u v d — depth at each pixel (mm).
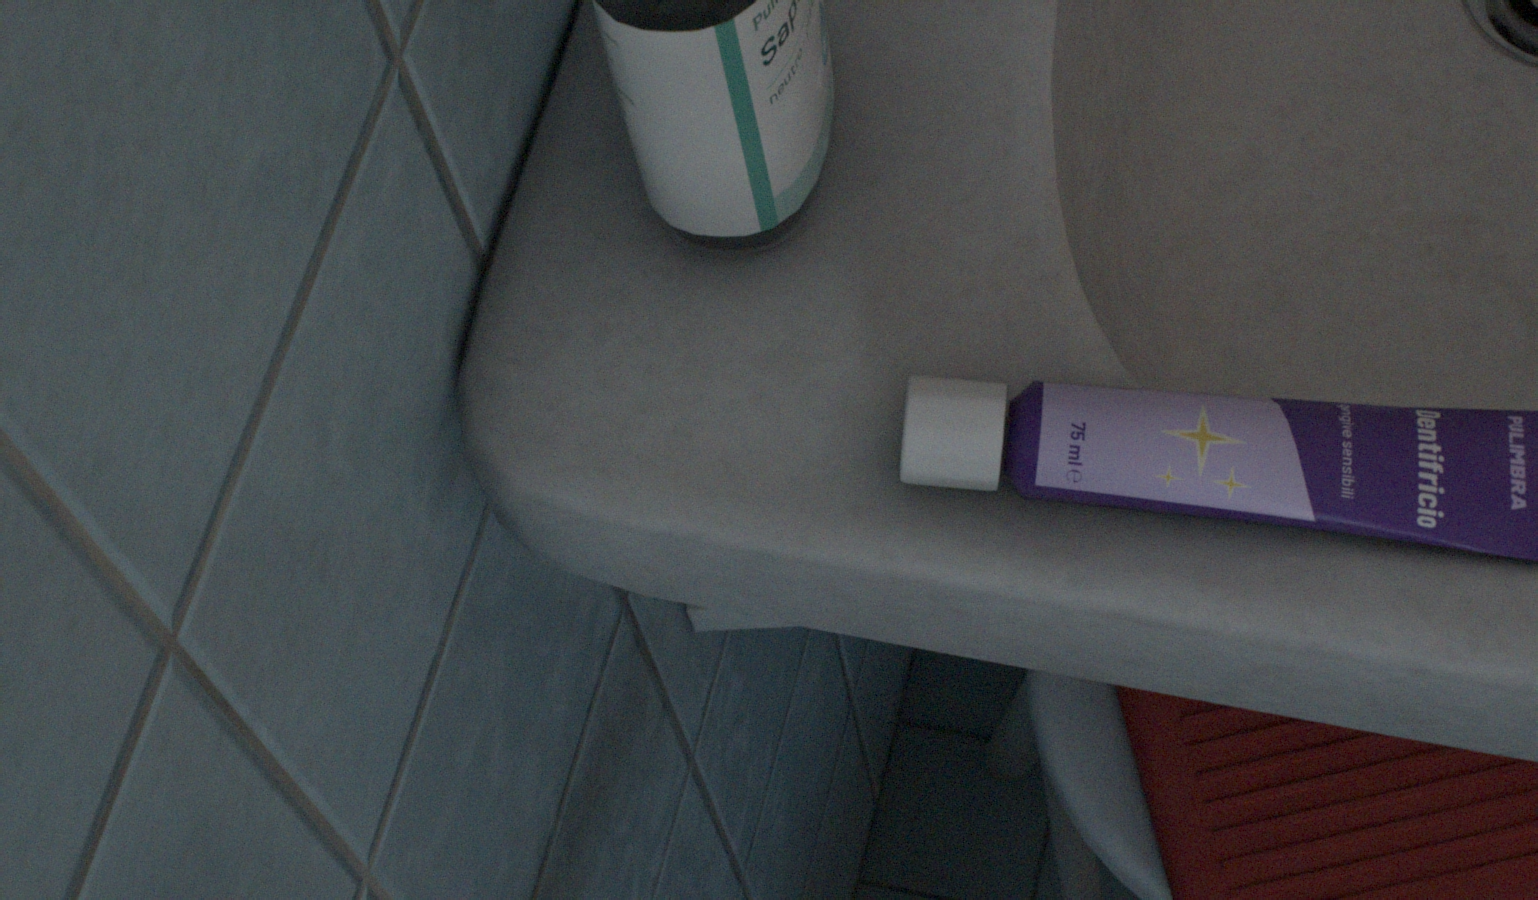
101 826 485
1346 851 920
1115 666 594
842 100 641
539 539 625
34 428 434
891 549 580
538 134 650
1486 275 751
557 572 749
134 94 448
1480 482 562
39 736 454
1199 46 793
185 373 487
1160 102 777
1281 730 944
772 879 1158
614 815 862
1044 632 587
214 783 533
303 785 582
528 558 720
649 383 609
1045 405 562
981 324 605
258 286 513
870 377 602
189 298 484
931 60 644
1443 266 755
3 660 437
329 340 554
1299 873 919
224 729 534
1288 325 749
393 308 587
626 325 618
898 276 615
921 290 612
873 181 629
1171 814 937
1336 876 915
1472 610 555
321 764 591
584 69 657
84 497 456
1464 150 774
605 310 621
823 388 602
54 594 451
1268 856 922
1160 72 780
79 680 466
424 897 680
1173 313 747
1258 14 802
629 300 621
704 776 986
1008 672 1446
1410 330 745
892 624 606
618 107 649
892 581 583
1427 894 909
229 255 498
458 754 688
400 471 609
